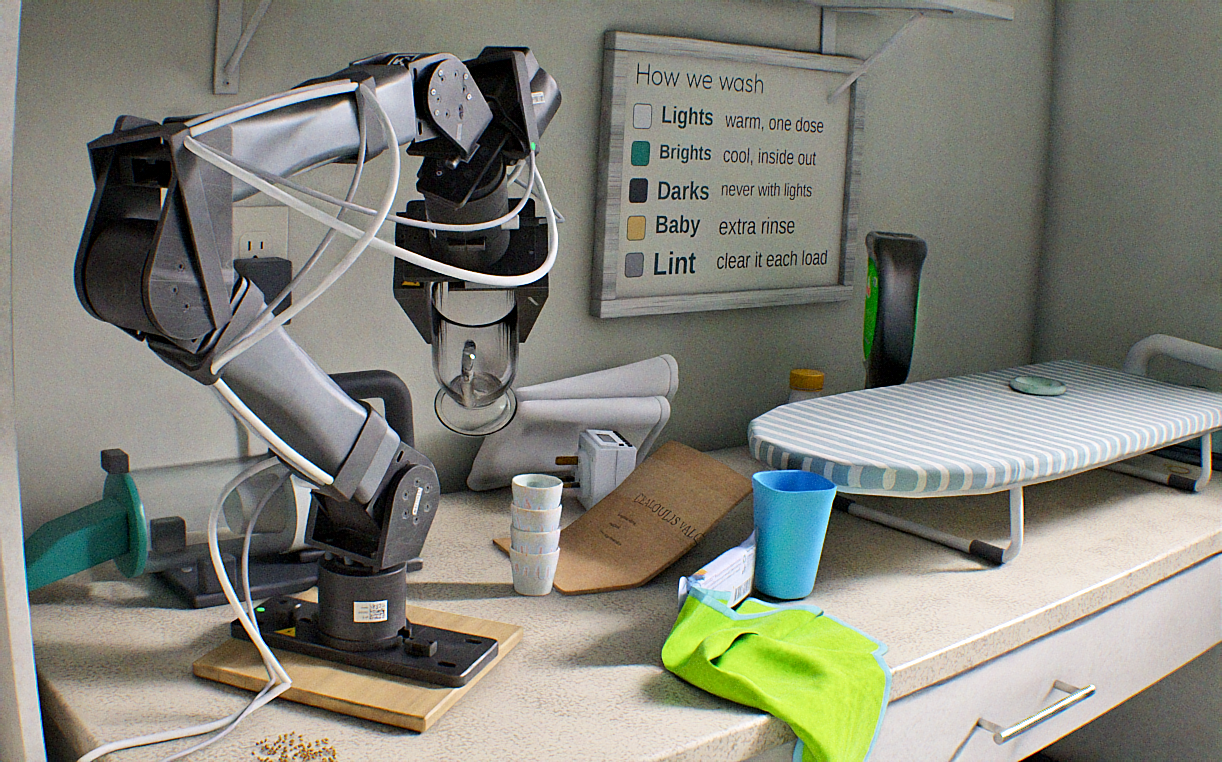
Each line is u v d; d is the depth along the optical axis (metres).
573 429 1.412
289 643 0.952
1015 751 1.178
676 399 1.617
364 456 0.900
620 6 1.460
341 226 0.740
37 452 1.135
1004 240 1.996
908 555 1.281
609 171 1.466
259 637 0.864
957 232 1.914
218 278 0.762
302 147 0.815
